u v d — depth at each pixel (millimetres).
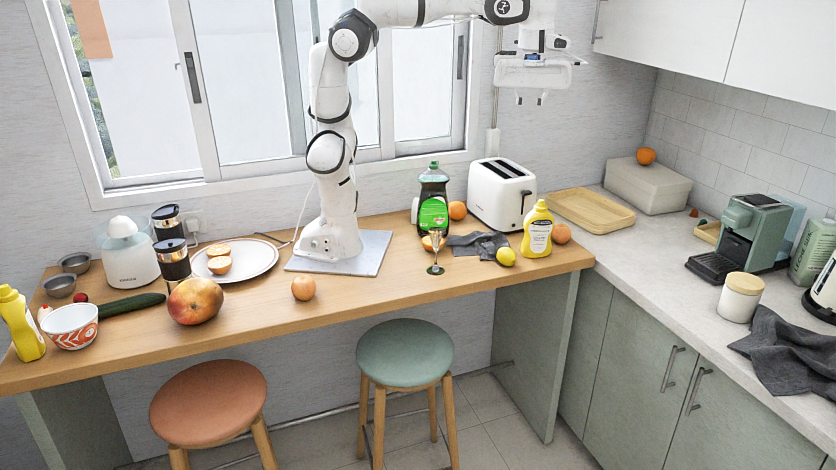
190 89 1575
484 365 2556
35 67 1409
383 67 1751
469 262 1664
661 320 1487
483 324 2430
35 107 1448
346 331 2168
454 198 2066
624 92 2130
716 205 1978
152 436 2060
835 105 1231
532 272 1629
